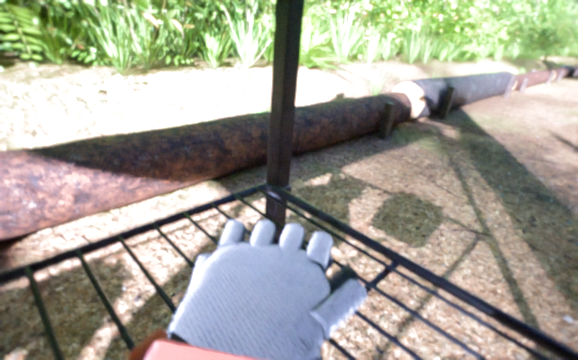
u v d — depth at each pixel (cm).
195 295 17.5
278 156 36.5
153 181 81.4
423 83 188.5
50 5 138.6
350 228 30.2
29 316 52.3
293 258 20.8
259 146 103.6
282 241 22.6
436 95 192.1
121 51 125.1
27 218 64.7
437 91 194.2
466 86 229.7
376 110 150.3
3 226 62.6
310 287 18.7
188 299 17.4
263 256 20.8
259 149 103.9
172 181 85.5
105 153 73.7
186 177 88.0
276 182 38.0
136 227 27.5
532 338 20.9
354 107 139.8
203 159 89.7
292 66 32.5
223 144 93.8
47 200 65.8
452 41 361.2
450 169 127.6
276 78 33.2
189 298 17.4
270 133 36.3
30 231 68.0
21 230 65.9
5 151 66.2
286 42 30.9
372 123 149.8
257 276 19.1
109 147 75.2
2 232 63.4
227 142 94.7
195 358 14.1
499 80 289.4
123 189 76.4
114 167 73.9
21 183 62.9
